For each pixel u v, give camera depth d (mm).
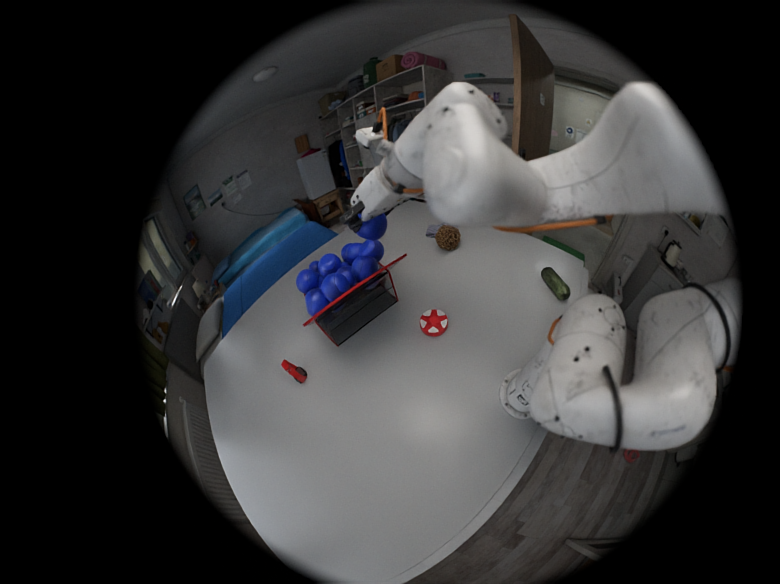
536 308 535
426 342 486
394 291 542
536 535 356
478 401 379
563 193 136
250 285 1115
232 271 1453
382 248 483
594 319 146
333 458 282
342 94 1554
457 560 303
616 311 143
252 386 368
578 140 1709
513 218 138
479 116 91
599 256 2004
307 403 366
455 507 217
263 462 216
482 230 833
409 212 1002
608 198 94
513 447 299
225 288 1348
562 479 615
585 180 109
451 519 196
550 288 584
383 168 190
